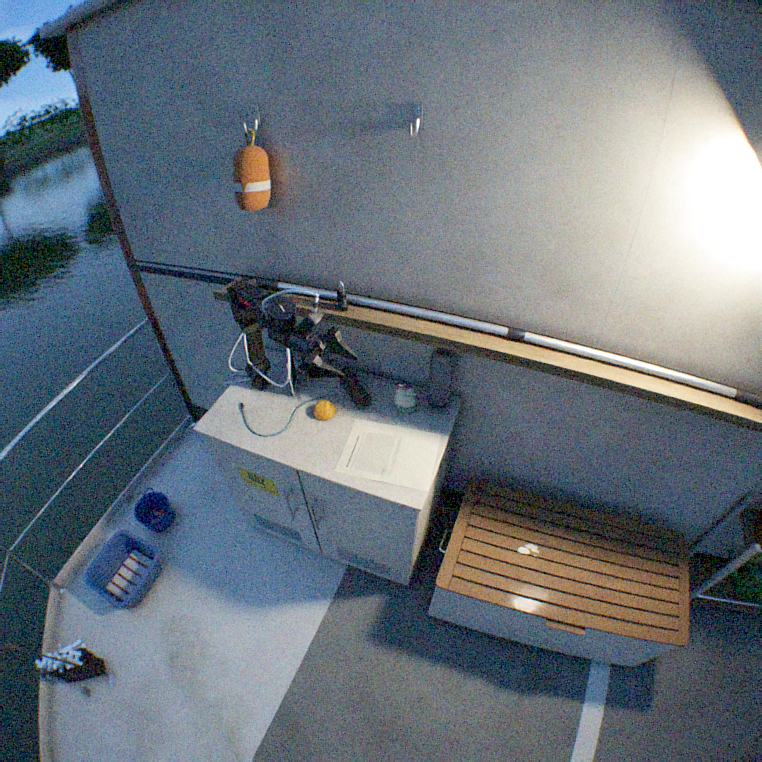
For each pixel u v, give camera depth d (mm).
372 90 864
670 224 810
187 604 1557
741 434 1070
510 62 719
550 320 1113
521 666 1381
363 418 1359
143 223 1427
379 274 1226
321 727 1229
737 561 1123
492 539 1373
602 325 1057
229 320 1620
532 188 896
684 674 1252
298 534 1634
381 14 727
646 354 1055
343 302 1215
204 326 1708
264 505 1563
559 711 1234
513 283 1084
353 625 1528
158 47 910
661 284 913
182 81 977
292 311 875
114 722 1142
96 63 986
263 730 1208
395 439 1293
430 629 1513
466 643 1465
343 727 1232
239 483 1512
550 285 1045
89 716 1135
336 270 1272
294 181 1108
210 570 1681
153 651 1389
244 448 1268
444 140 894
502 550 1341
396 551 1396
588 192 848
